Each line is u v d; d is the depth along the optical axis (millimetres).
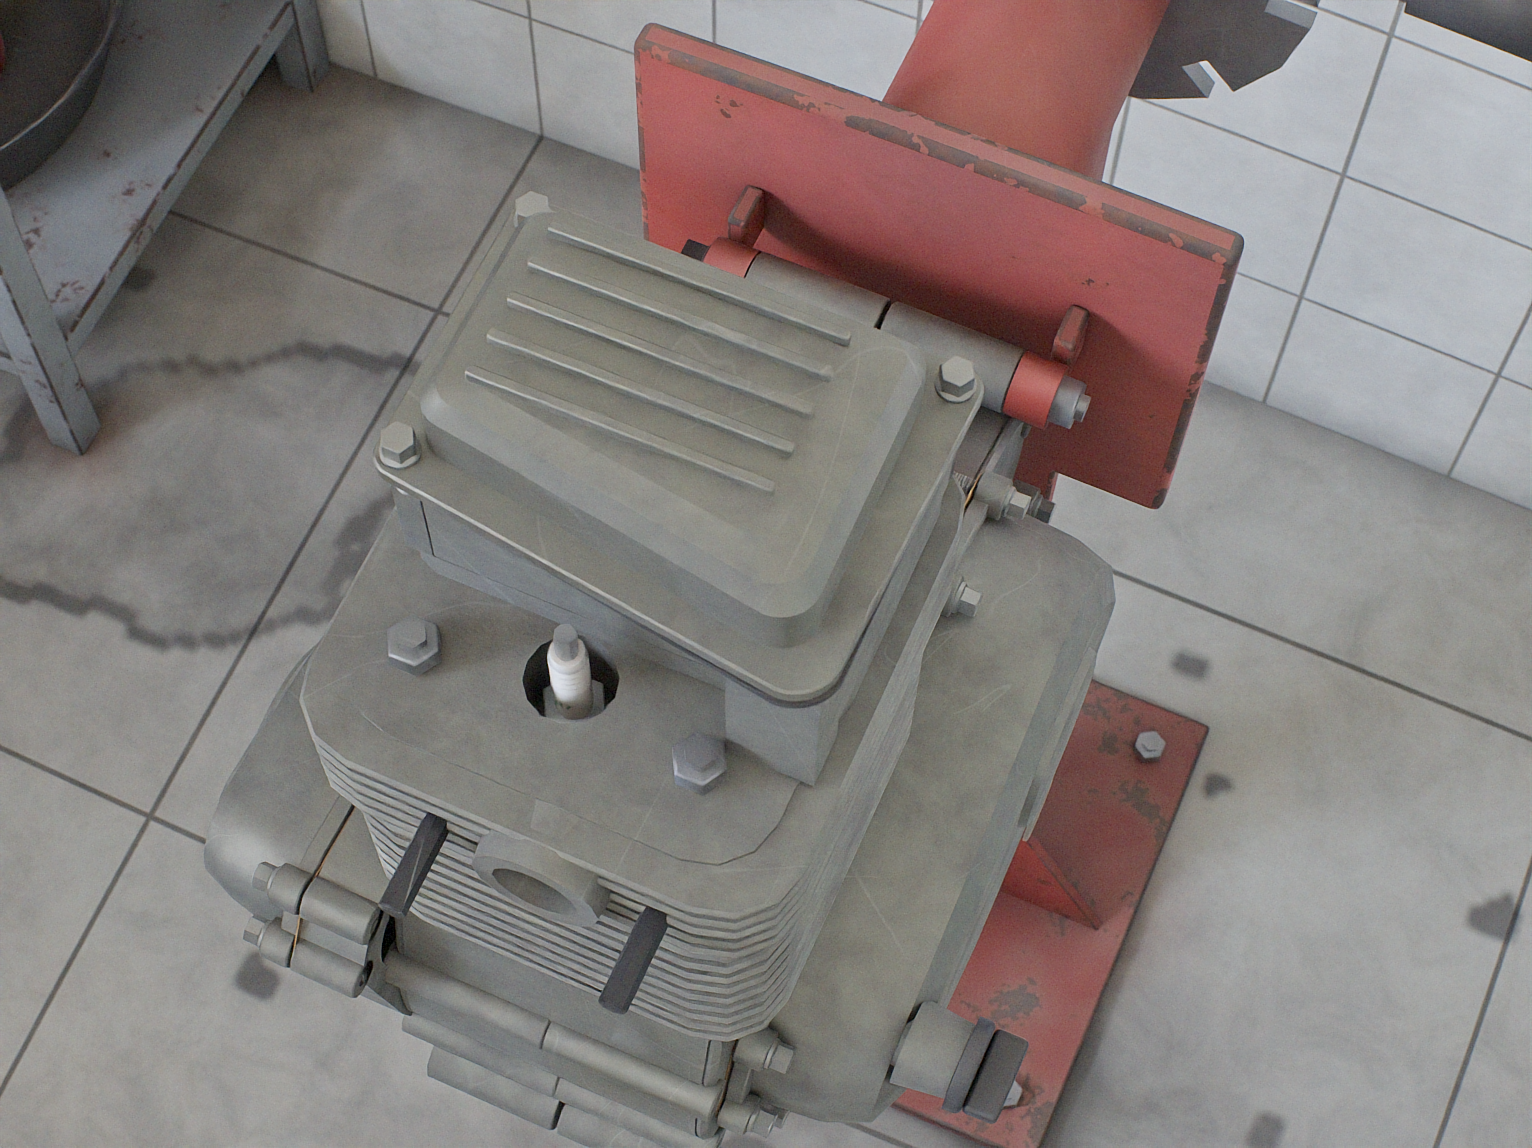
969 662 807
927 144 849
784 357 593
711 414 587
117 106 1876
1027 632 813
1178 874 1743
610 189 1982
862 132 856
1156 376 908
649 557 590
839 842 725
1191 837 1755
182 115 1871
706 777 637
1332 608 1828
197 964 1719
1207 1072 1684
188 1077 1685
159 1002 1707
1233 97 1609
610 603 602
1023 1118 1661
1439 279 1676
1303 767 1776
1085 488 1869
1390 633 1819
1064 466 990
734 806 641
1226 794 1768
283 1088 1682
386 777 646
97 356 1922
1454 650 1813
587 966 739
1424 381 1783
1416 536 1852
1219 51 1028
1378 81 1533
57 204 1838
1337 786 1770
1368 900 1734
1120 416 941
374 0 1931
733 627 595
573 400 592
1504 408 1767
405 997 842
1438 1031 1693
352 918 776
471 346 600
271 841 799
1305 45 1534
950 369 617
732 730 634
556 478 589
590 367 592
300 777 811
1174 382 906
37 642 1821
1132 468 970
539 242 611
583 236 608
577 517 596
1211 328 868
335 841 791
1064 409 879
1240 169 1670
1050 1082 1671
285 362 1918
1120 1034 1696
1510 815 1759
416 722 651
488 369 596
